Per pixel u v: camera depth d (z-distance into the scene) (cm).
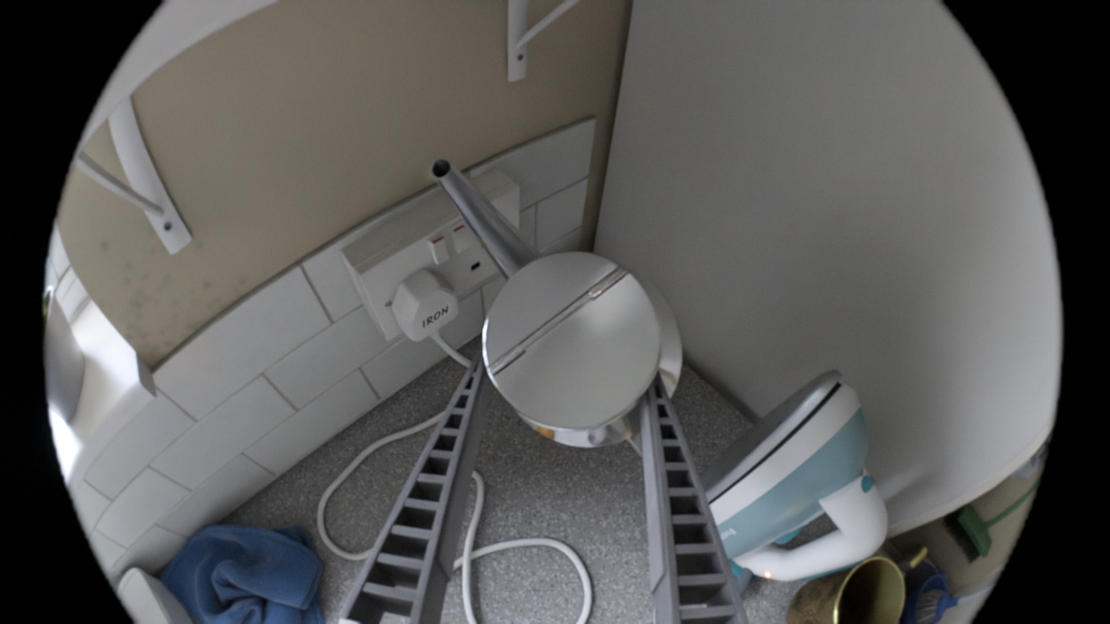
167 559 31.7
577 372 14.6
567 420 14.4
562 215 48.5
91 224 13.3
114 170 13.2
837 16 19.5
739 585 35.6
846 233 29.5
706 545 10.1
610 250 55.4
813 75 24.2
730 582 9.1
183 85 14.2
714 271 43.7
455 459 12.4
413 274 32.6
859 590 32.0
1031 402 18.0
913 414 31.3
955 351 25.1
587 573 38.5
